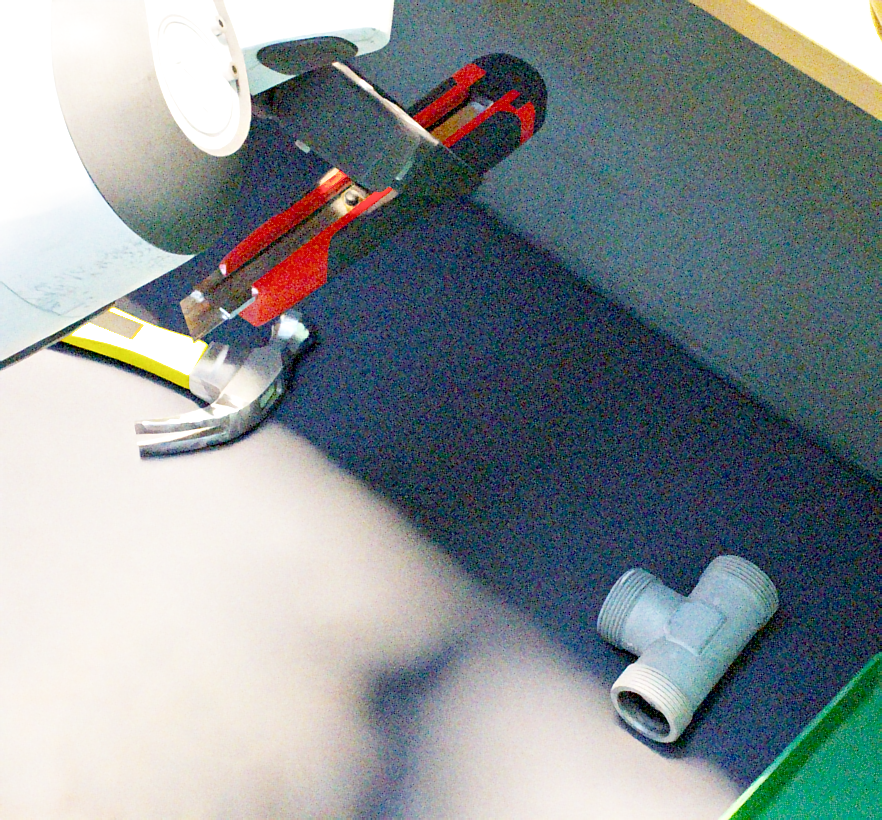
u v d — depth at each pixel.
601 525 1.233
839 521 1.229
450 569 1.221
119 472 1.263
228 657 1.197
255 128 1.399
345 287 1.328
